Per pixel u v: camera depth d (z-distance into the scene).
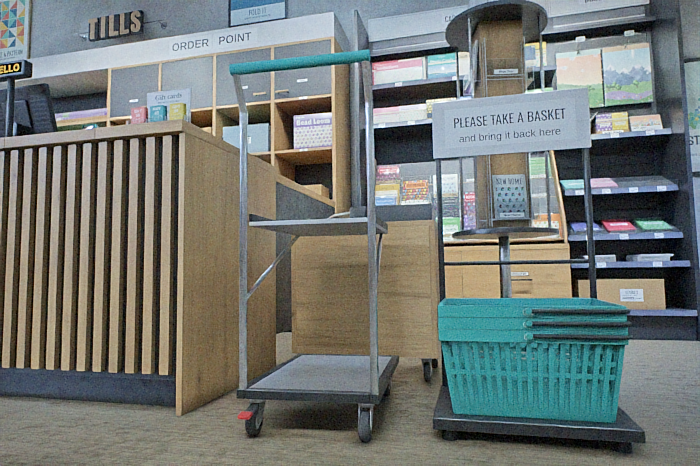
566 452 1.109
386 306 1.826
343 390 1.223
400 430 1.277
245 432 1.281
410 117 3.413
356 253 1.876
